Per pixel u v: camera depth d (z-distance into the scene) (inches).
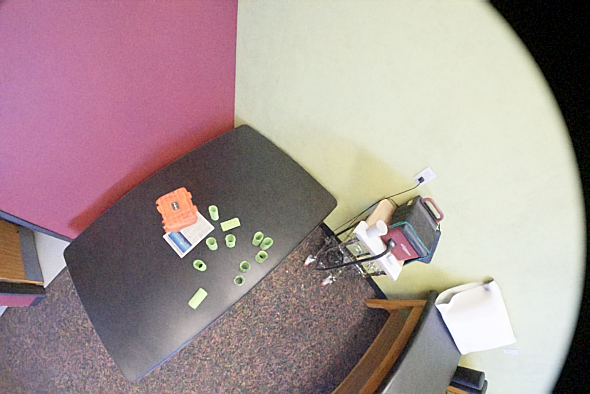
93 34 13.57
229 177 47.56
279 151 52.00
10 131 14.38
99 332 32.85
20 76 9.88
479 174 13.57
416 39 9.49
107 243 39.82
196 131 54.28
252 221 43.80
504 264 13.57
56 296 50.20
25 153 19.60
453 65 8.13
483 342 17.50
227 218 43.68
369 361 39.20
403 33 10.15
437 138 17.21
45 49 9.94
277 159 50.78
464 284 23.84
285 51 26.88
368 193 38.38
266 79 36.98
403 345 29.13
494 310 15.41
